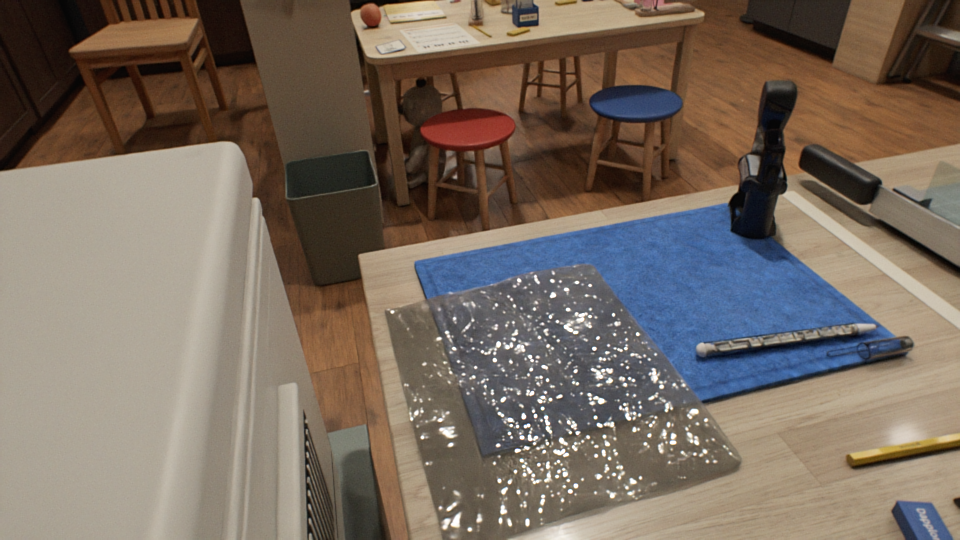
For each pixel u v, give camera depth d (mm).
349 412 1477
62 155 2828
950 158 728
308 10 1752
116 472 202
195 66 2761
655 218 644
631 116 2036
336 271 1881
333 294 1865
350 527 619
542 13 2288
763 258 577
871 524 364
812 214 643
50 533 185
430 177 2101
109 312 272
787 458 403
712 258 581
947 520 364
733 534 362
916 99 2856
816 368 460
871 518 367
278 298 460
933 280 545
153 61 2622
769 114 554
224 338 276
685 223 633
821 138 2577
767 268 564
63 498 195
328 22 1783
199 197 357
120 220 339
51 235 329
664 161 2318
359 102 1933
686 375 460
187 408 225
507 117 2084
